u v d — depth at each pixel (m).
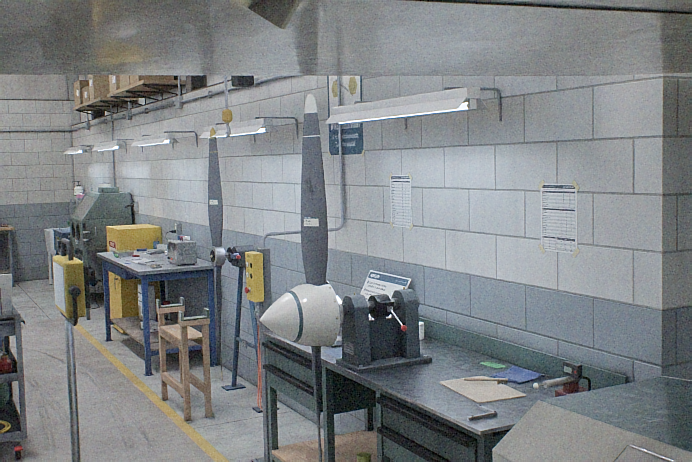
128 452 5.209
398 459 3.337
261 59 1.719
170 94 8.848
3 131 12.987
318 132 3.512
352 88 4.904
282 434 5.473
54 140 13.363
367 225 4.846
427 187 4.255
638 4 1.275
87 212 9.674
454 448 2.975
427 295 4.317
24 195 13.205
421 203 4.315
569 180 3.331
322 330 3.482
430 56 1.797
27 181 13.213
